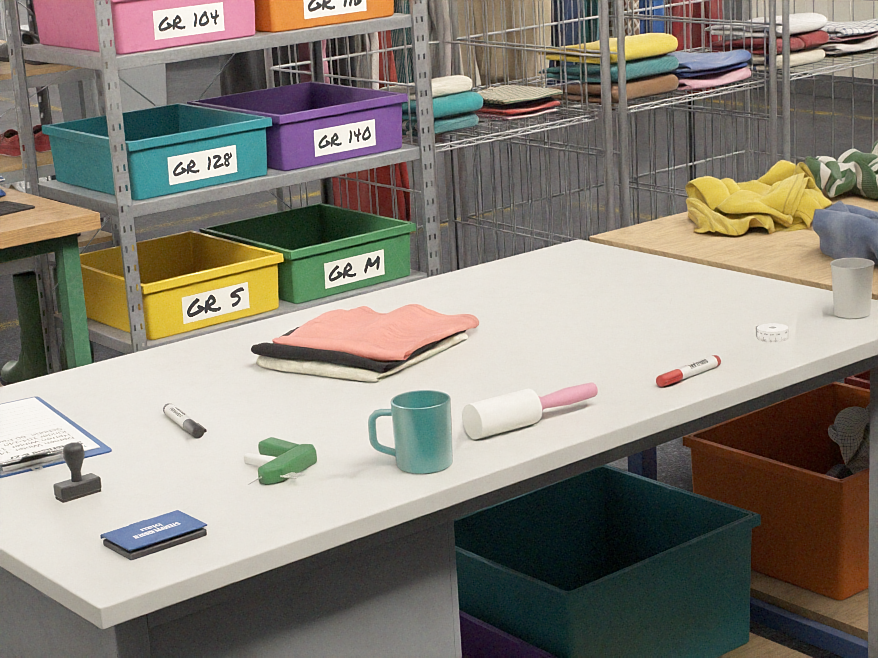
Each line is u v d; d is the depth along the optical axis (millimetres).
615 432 2569
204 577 2164
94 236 4929
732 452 3695
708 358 2804
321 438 2605
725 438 3868
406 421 2418
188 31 4461
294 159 4729
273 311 4768
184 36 4458
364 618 2440
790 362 2822
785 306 3131
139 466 2535
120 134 4355
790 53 6013
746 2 6814
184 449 2593
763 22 5896
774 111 5852
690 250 3559
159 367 2997
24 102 4701
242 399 2804
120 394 2866
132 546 2210
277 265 4756
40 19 4639
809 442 4058
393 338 2975
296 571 2314
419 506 2360
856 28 6155
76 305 4418
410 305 3118
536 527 3558
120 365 3022
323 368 2885
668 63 5609
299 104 5224
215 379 2913
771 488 3646
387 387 2819
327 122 4771
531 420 2586
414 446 2425
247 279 4700
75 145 4635
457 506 2470
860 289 3014
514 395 2580
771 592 3641
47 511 2387
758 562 3726
